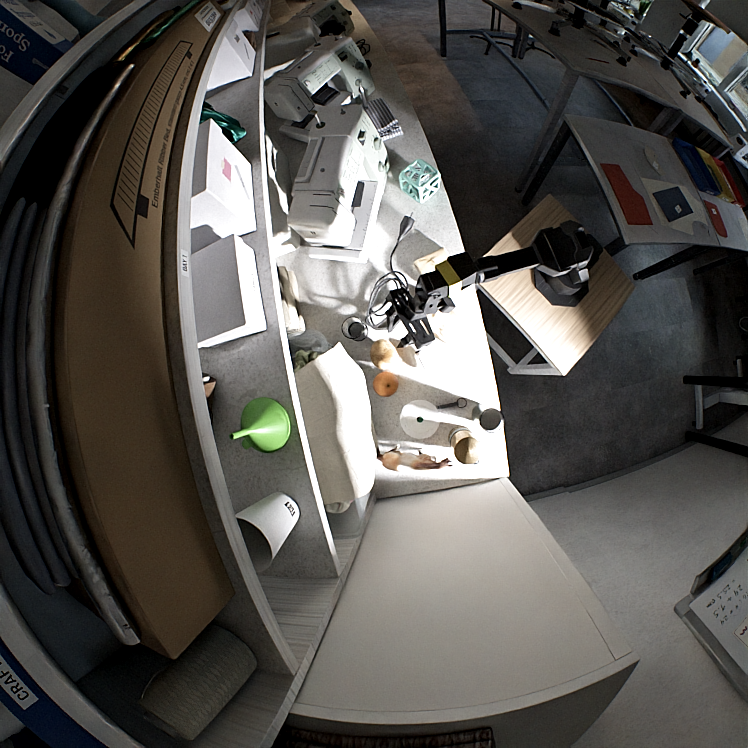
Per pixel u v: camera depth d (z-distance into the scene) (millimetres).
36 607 101
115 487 156
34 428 111
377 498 872
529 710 154
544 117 1362
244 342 471
